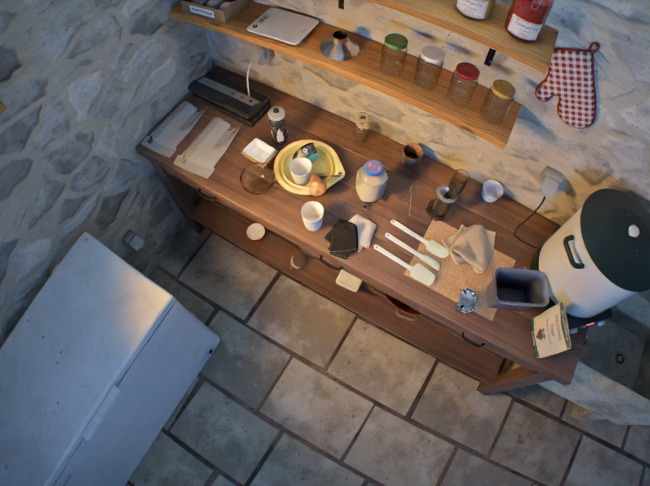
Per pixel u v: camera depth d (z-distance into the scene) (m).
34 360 1.318
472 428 2.002
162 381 1.706
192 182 1.680
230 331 2.242
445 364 2.165
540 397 2.059
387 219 1.577
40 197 1.373
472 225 1.566
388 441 1.984
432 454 1.948
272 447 1.973
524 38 0.881
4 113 1.062
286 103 1.841
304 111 1.818
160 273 2.388
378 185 1.496
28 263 1.444
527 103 1.211
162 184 2.091
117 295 1.444
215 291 2.342
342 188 1.638
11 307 1.432
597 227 1.091
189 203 2.223
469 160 1.593
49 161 1.340
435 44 1.229
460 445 1.968
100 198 1.704
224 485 1.874
